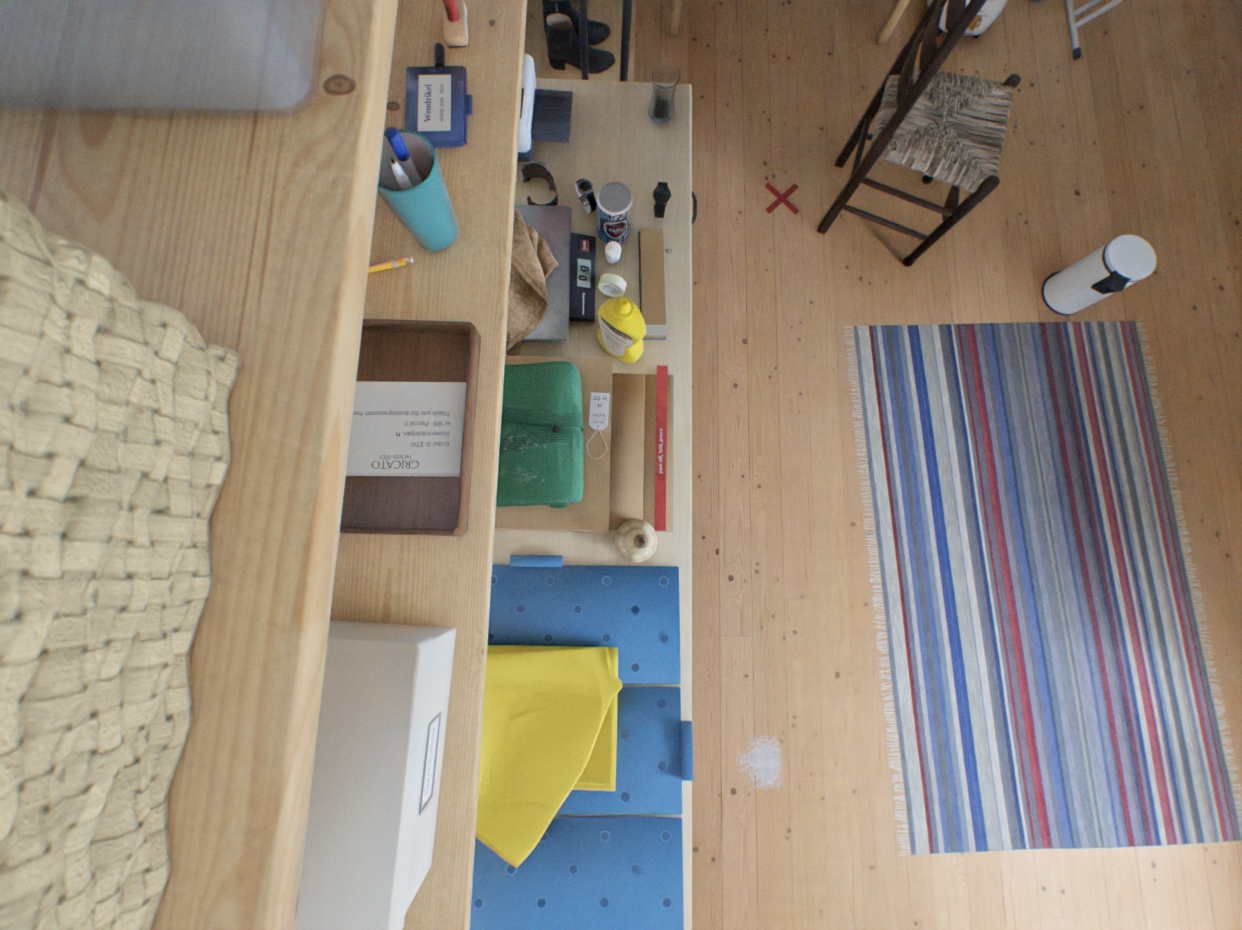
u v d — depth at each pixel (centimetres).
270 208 24.4
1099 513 190.7
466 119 63.3
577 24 198.1
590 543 98.8
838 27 223.8
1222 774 176.6
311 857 40.1
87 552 15.7
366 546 55.8
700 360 197.9
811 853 170.6
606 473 94.2
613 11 207.7
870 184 178.4
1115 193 213.0
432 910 50.2
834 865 170.1
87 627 15.8
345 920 39.5
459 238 61.9
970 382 198.1
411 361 58.6
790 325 200.9
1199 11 228.6
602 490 93.7
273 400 22.9
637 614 95.8
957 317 202.7
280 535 22.0
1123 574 187.2
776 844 170.8
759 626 182.2
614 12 207.6
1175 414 197.8
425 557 55.7
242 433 22.6
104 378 16.2
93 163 24.6
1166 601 185.8
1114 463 193.9
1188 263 208.3
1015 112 218.4
